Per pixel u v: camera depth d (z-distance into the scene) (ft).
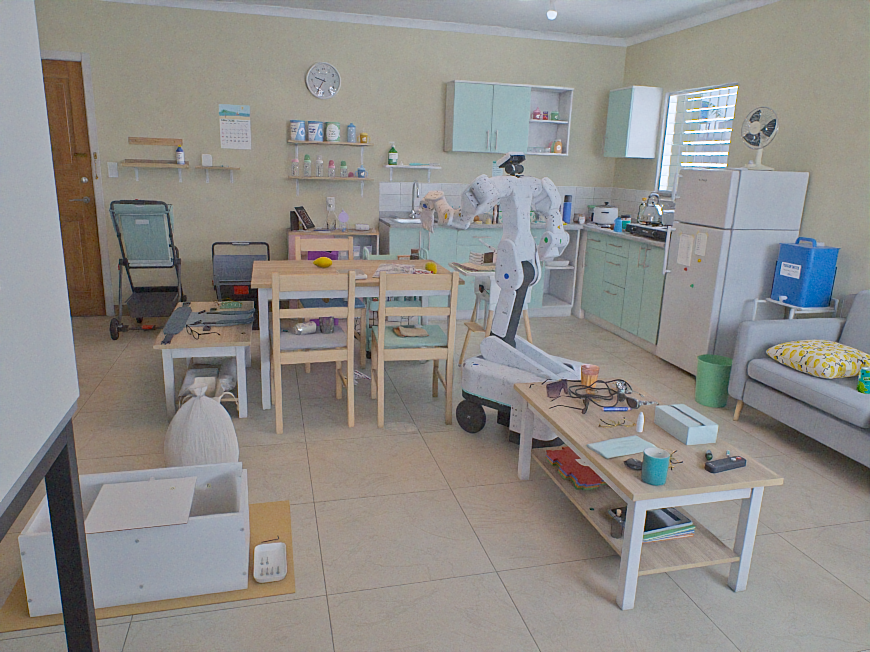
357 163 18.840
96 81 16.638
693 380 14.332
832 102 12.820
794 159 13.790
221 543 6.728
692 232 14.154
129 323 17.453
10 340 3.181
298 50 17.670
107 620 6.423
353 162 18.804
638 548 6.639
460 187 19.805
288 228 18.578
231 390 11.688
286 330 11.579
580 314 19.751
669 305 15.059
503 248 10.522
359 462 9.937
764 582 7.368
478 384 10.737
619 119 18.735
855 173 12.370
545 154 19.340
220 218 18.260
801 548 8.060
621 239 17.256
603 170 20.880
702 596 7.090
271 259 18.910
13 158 3.306
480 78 19.124
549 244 10.894
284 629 6.383
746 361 11.575
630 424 8.015
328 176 18.724
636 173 19.709
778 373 10.780
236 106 17.619
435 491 9.143
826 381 10.221
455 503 8.841
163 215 15.653
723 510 8.897
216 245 18.418
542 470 9.880
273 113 17.914
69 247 17.474
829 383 10.125
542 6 16.119
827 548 8.079
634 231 16.848
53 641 6.126
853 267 12.478
